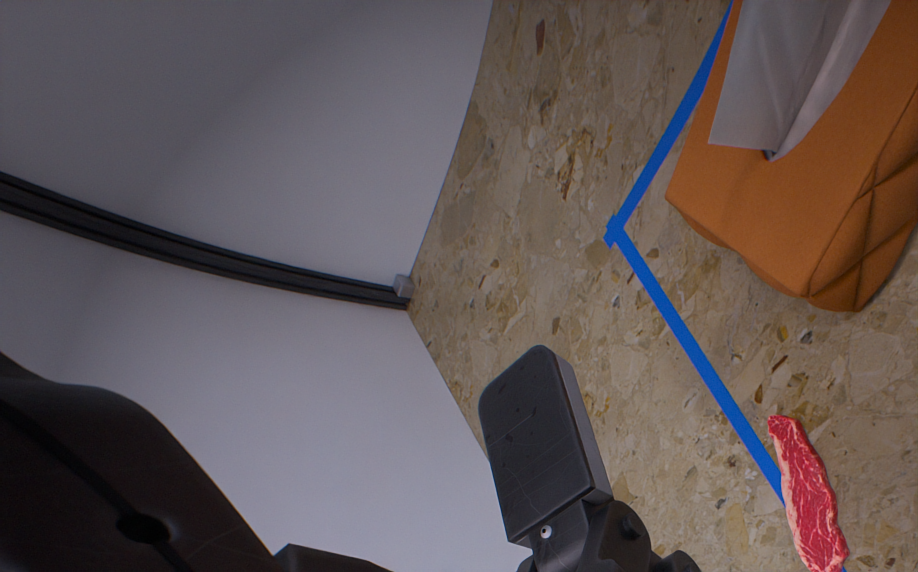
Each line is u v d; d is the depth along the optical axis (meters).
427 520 0.689
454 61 0.658
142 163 0.634
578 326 0.648
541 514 0.119
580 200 0.616
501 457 0.129
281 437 0.640
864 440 0.476
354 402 0.716
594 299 0.627
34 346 0.571
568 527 0.117
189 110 0.616
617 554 0.107
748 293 0.517
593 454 0.121
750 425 0.537
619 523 0.114
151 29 0.583
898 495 0.467
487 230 0.712
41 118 0.606
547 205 0.645
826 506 0.494
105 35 0.582
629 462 0.636
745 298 0.519
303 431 0.658
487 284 0.729
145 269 0.661
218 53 0.598
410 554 0.655
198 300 0.673
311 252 0.741
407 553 0.653
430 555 0.668
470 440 0.791
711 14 0.500
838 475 0.494
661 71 0.534
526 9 0.617
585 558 0.104
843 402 0.481
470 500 0.740
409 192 0.735
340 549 0.613
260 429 0.631
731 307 0.529
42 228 0.634
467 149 0.707
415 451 0.730
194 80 0.605
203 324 0.660
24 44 0.580
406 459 0.717
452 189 0.737
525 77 0.633
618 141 0.574
